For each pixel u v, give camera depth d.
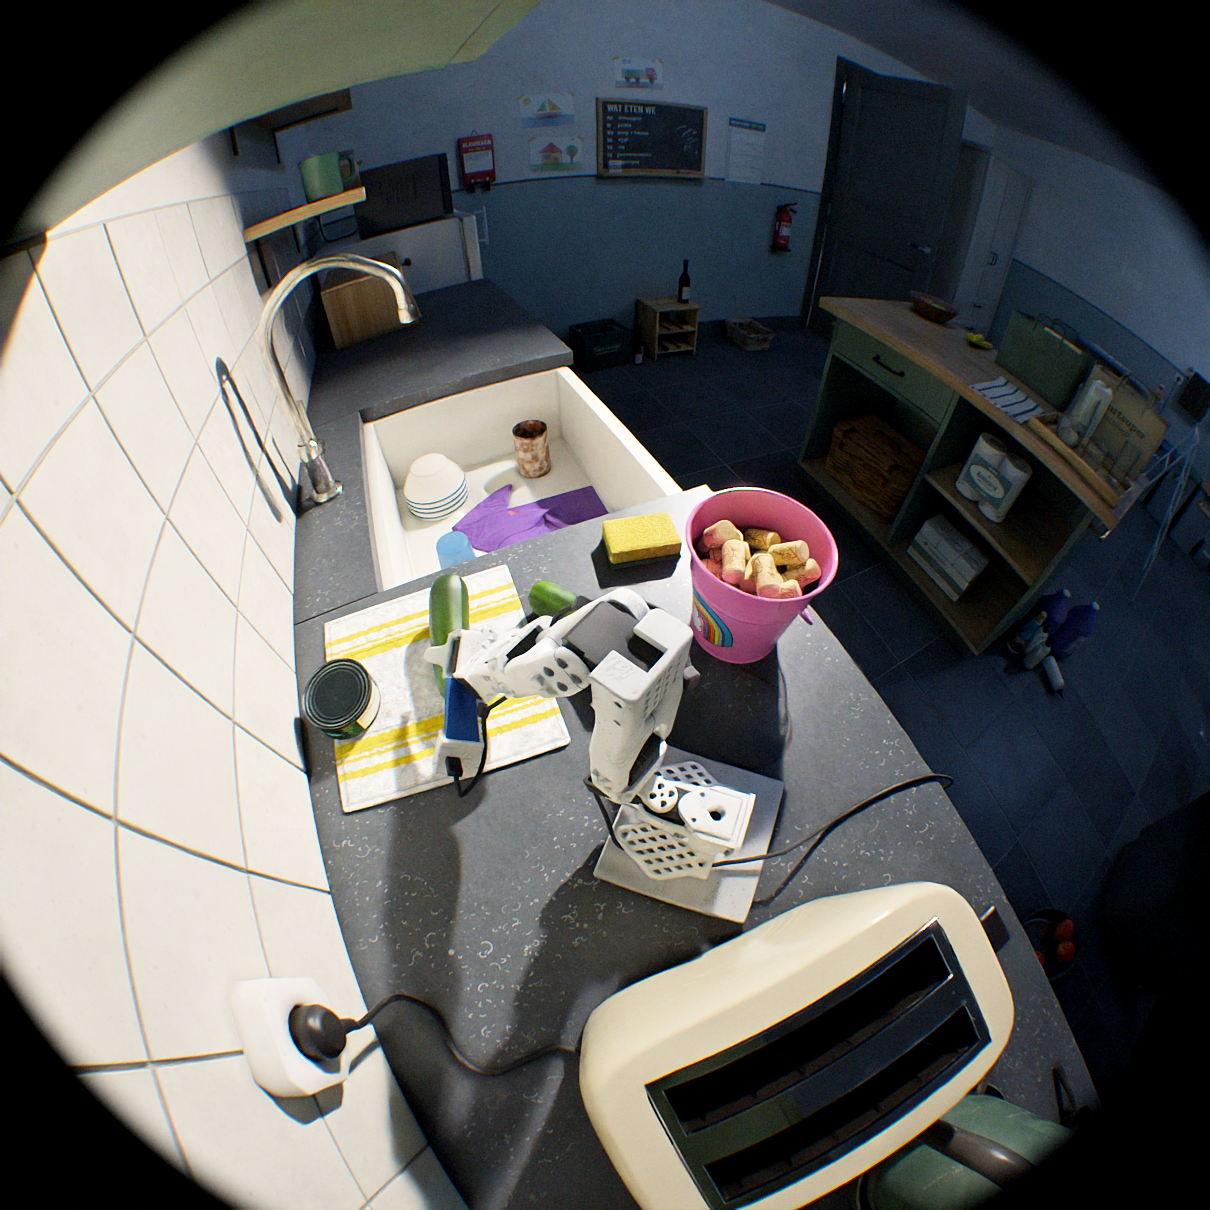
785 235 2.580
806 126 1.967
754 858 0.370
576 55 1.354
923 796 0.415
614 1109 0.148
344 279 1.018
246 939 0.212
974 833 1.149
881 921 0.200
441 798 0.431
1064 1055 0.192
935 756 1.324
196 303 0.367
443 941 0.348
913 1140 0.162
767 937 0.278
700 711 0.487
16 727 0.099
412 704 0.487
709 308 3.016
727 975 0.224
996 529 1.274
